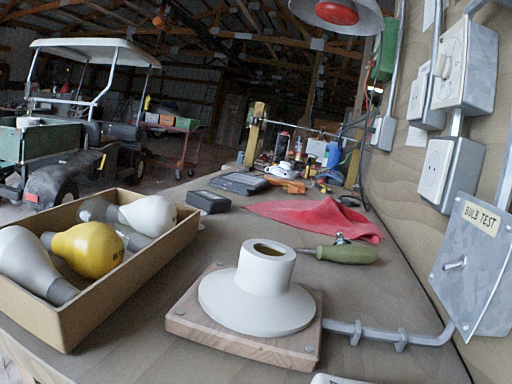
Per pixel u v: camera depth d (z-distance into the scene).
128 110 8.478
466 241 0.246
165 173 5.138
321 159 2.571
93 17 6.595
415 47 0.718
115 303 0.245
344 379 0.197
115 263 0.277
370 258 0.457
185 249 0.416
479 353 0.217
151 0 7.020
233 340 0.228
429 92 0.462
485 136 0.317
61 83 7.905
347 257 0.456
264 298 0.258
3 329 0.170
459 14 0.403
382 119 0.864
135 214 0.398
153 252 0.312
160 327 0.247
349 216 0.739
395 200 0.717
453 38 0.324
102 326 0.225
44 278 0.209
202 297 0.264
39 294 0.207
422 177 0.412
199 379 0.197
